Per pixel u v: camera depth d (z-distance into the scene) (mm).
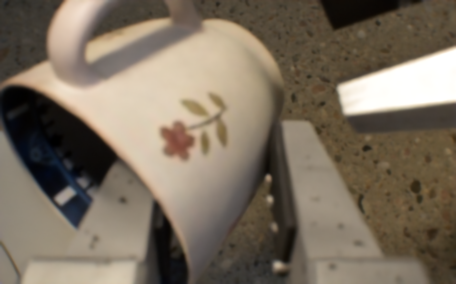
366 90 99
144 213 89
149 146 91
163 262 99
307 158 103
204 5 321
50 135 139
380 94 98
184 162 95
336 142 299
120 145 88
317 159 103
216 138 102
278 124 114
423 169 301
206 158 99
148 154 91
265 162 121
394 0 115
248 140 111
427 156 305
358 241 85
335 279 74
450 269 280
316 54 320
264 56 133
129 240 83
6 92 112
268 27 322
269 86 125
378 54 328
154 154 91
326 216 90
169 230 105
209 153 100
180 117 98
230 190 106
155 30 114
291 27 325
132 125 91
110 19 306
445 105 93
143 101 95
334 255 82
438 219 290
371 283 74
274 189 112
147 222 87
